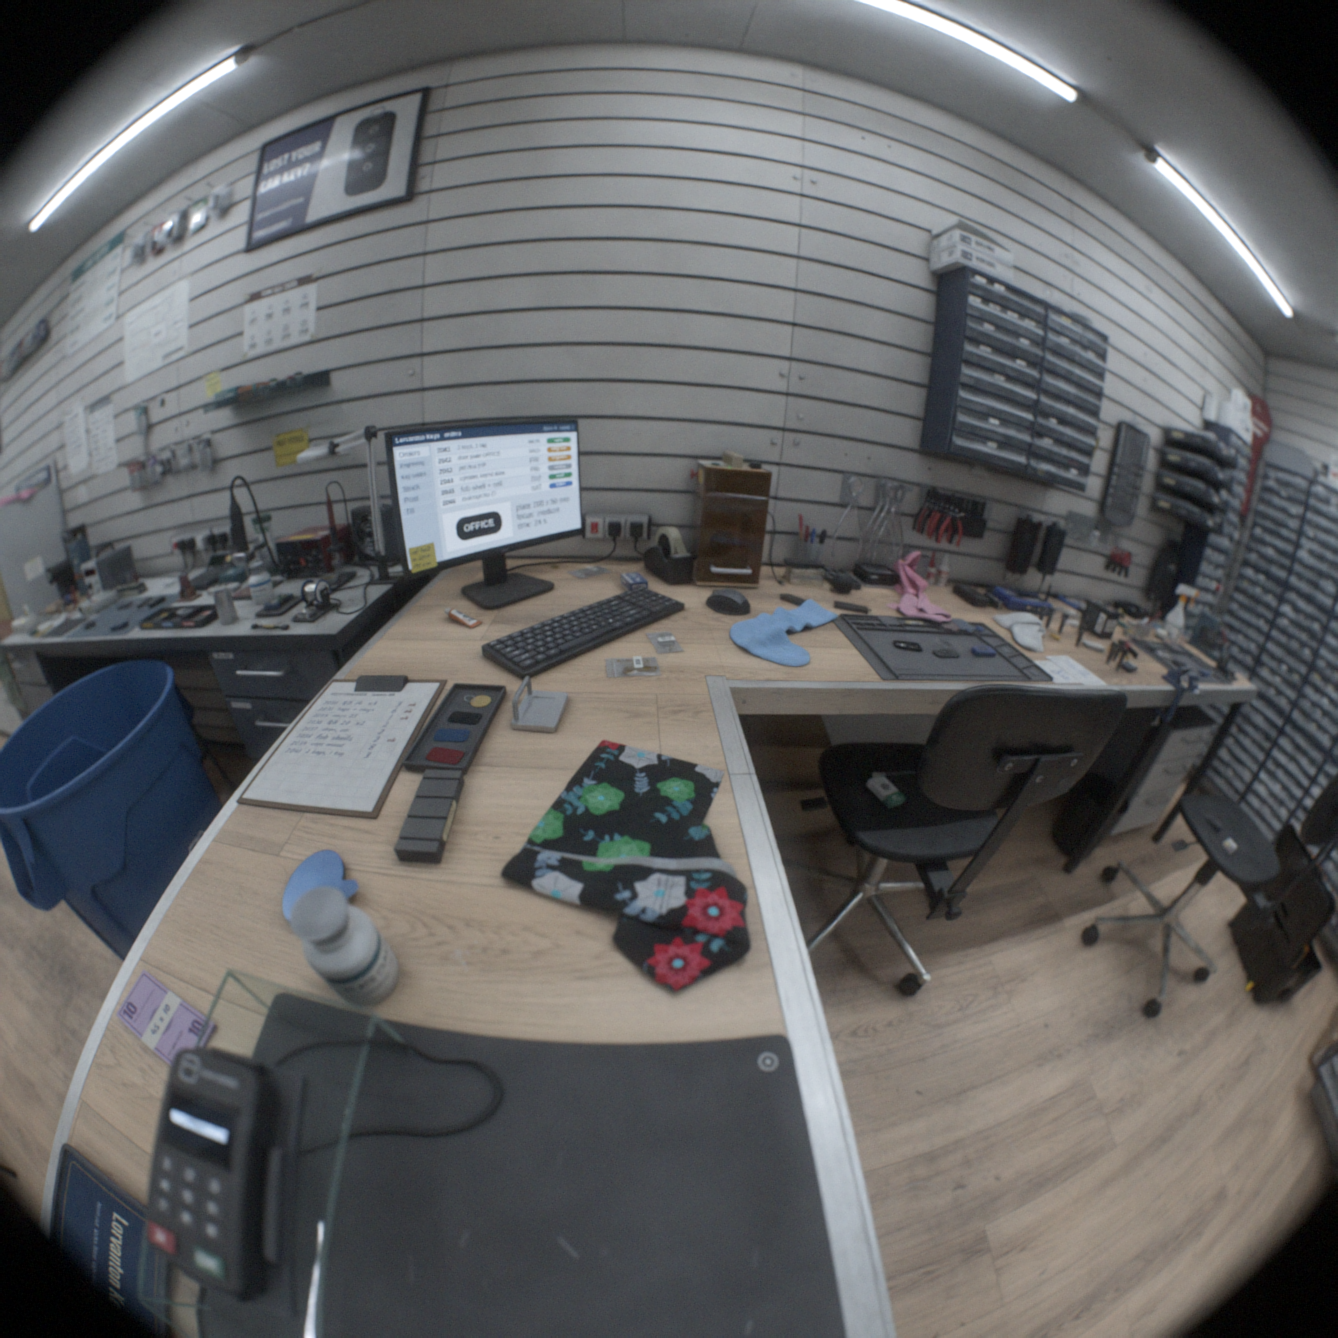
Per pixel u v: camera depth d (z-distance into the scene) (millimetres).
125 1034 173
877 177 829
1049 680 881
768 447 1244
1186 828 1429
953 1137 669
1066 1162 509
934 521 1232
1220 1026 615
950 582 1473
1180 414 1112
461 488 930
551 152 783
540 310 1030
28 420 689
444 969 346
